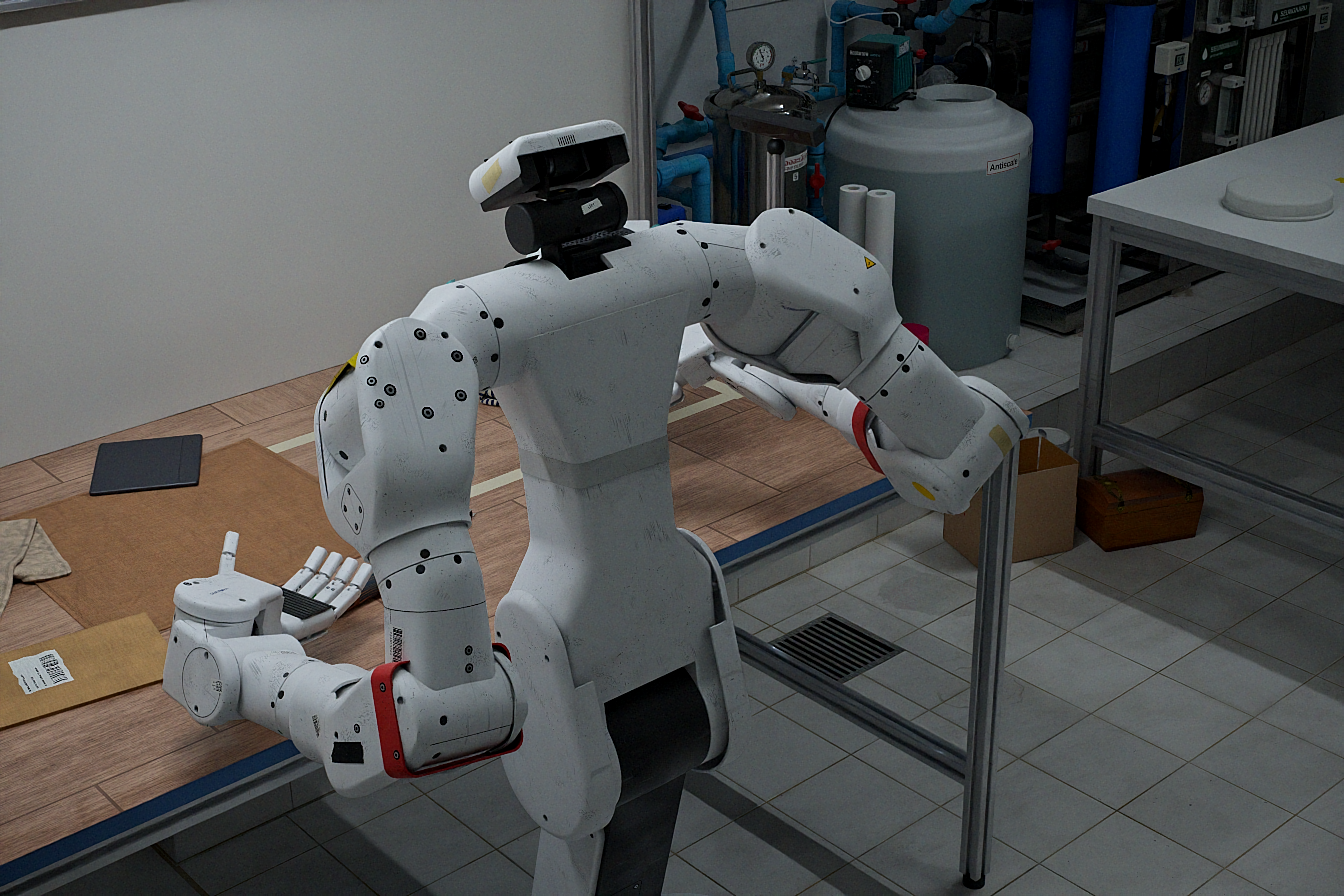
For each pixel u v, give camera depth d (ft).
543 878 6.418
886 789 10.097
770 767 10.307
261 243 8.393
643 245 5.592
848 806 9.959
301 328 8.681
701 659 5.979
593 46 9.346
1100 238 12.295
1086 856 9.526
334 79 8.386
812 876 9.412
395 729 4.789
